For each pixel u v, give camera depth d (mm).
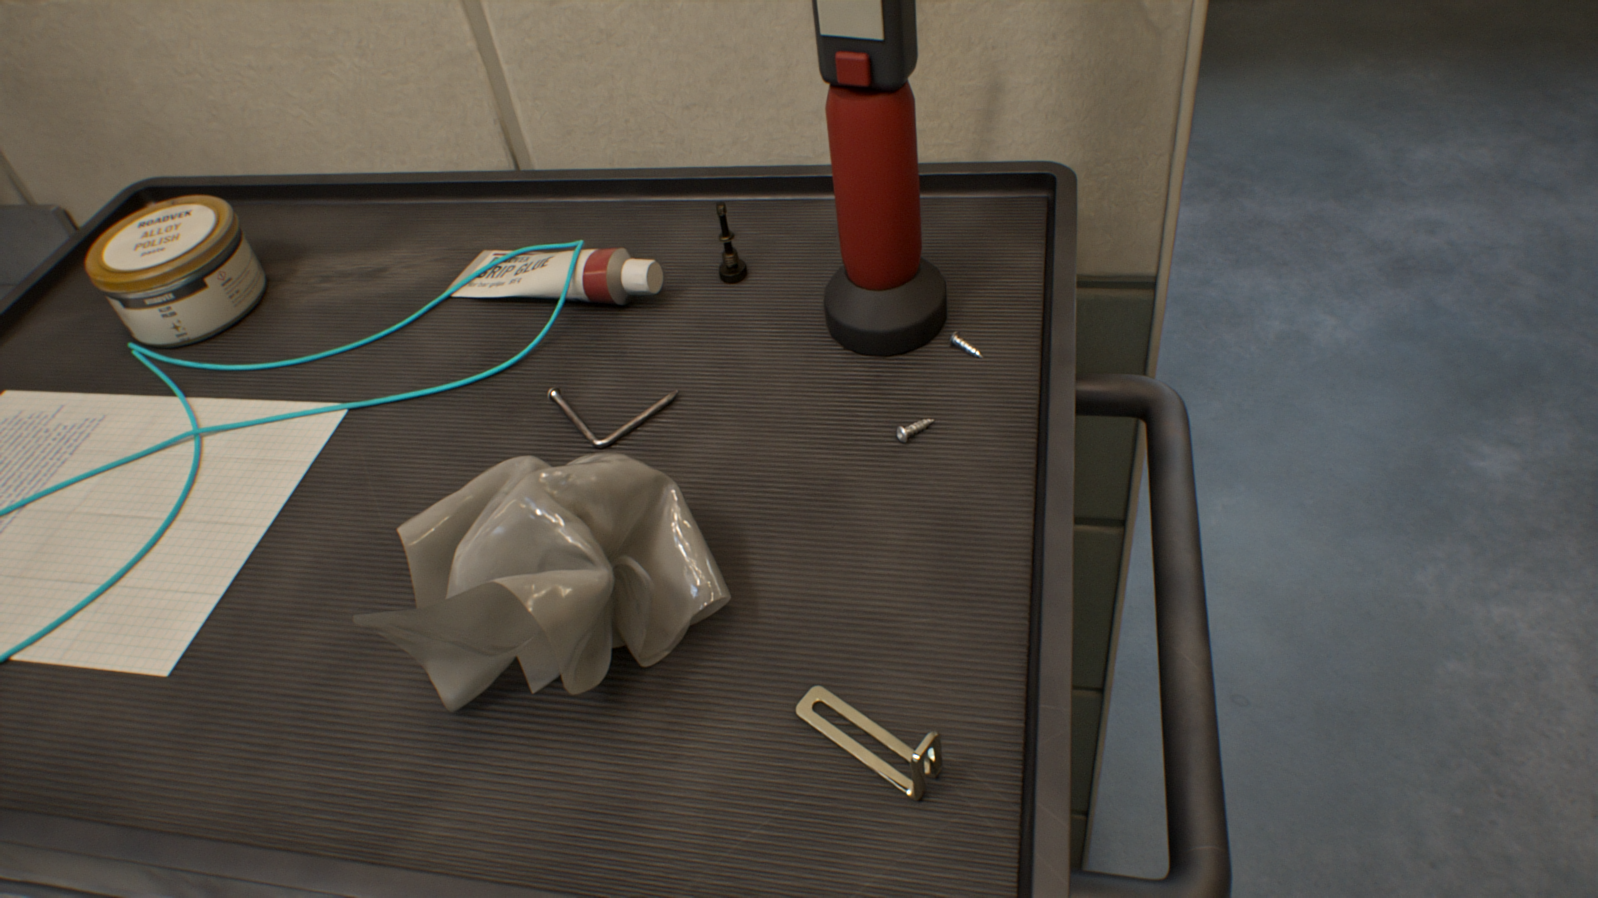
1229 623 1575
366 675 443
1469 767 1377
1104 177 652
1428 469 1724
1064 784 354
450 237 678
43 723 448
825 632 426
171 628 475
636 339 577
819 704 403
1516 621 1513
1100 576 899
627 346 574
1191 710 469
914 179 496
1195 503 555
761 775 386
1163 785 1416
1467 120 2399
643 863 369
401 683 437
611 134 701
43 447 581
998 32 605
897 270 518
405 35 681
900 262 516
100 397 606
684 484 495
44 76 760
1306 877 1310
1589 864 1276
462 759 408
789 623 432
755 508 478
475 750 410
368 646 453
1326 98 2543
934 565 442
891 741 385
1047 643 393
